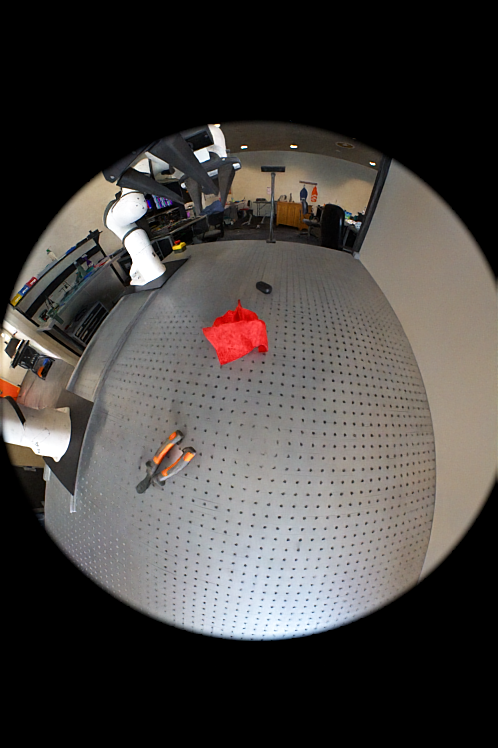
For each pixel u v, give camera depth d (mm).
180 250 715
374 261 528
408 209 213
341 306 447
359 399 309
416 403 294
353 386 323
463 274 133
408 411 287
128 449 267
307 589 134
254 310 432
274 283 499
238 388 329
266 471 257
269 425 294
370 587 107
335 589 124
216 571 161
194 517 215
